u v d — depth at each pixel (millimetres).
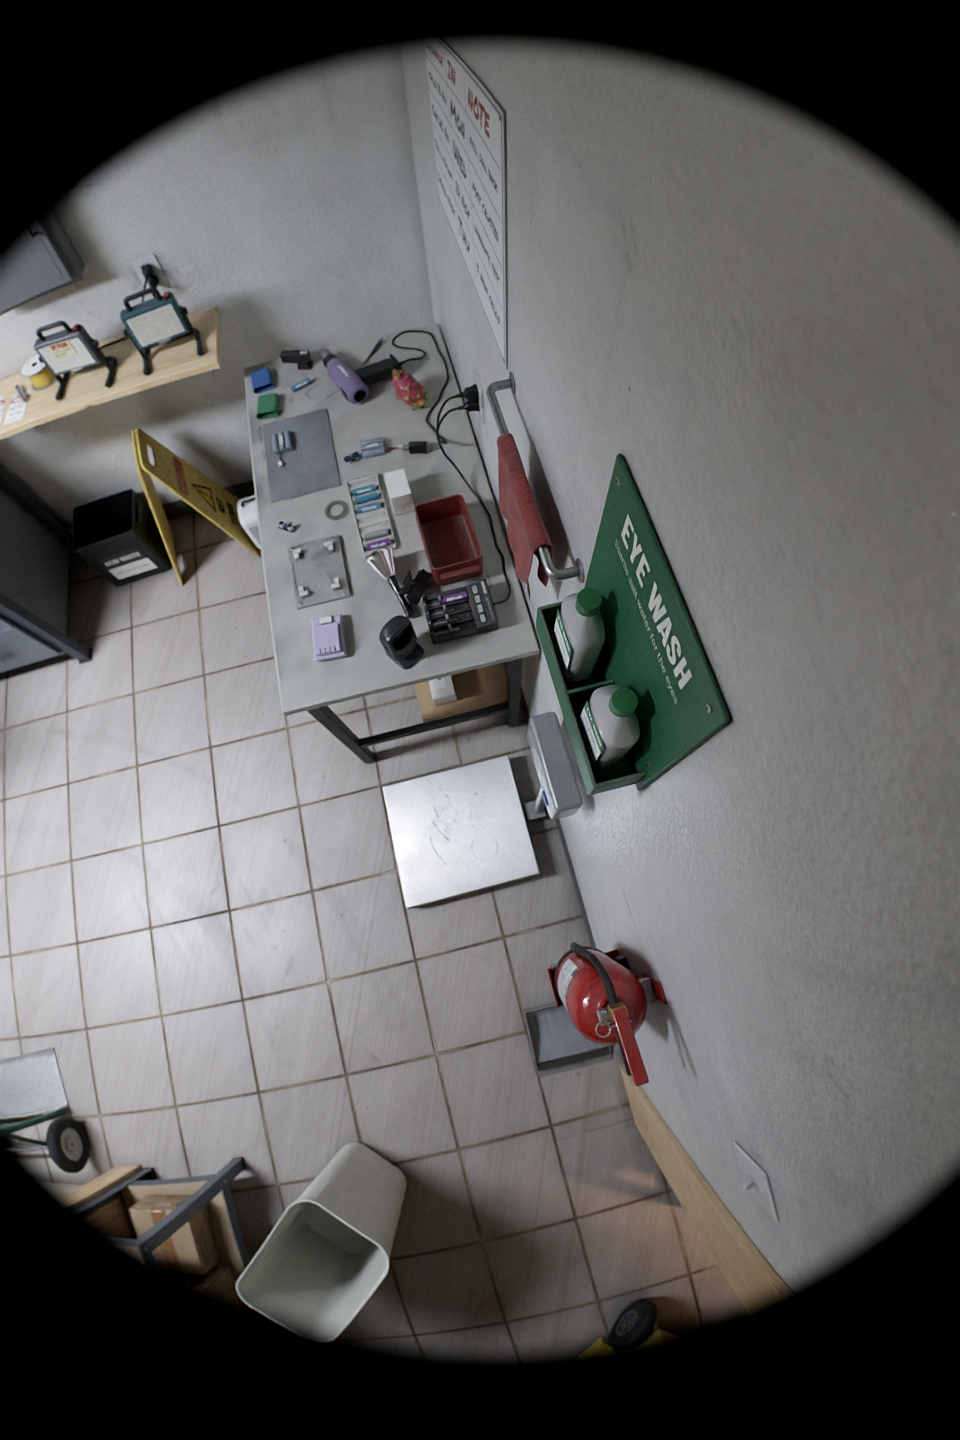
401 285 1775
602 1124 1710
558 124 487
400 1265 1576
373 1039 1807
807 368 291
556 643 852
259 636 2278
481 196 832
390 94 1228
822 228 244
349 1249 1575
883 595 284
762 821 484
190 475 2110
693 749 593
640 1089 1521
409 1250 1593
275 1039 1809
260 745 2133
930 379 217
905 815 304
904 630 275
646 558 579
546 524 1026
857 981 382
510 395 1046
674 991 923
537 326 761
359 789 2072
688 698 561
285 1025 1823
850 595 310
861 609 304
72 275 1350
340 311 1805
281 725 2156
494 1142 1700
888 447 253
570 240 558
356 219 1537
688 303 385
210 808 2061
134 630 2302
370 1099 1748
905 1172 341
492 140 688
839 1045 422
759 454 359
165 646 2274
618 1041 925
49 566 2163
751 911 547
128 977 1873
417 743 2123
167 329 1509
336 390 1697
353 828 2029
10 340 1510
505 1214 1627
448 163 990
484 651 1409
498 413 965
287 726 2157
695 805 635
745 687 459
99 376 1579
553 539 1001
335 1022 1827
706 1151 932
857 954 377
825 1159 473
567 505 855
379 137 1334
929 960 302
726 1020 690
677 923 816
